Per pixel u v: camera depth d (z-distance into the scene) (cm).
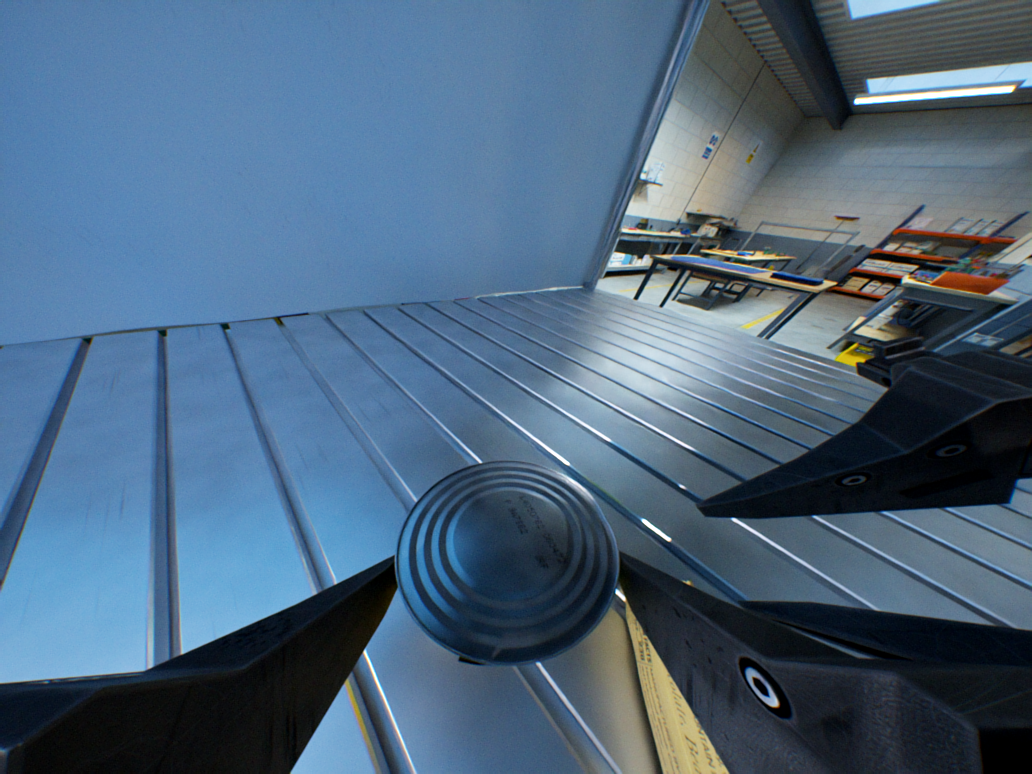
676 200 533.6
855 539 20.9
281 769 5.2
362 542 16.9
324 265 41.7
